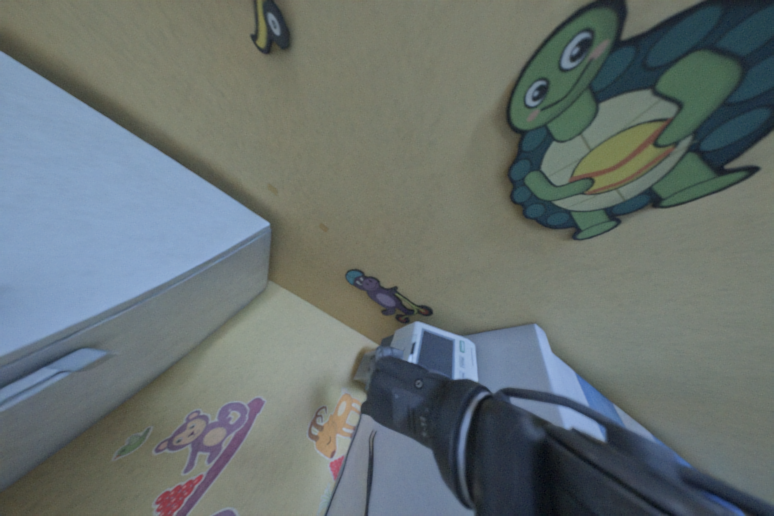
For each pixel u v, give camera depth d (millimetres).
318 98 223
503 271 311
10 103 278
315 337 678
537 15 150
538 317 364
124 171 295
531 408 301
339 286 537
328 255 442
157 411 454
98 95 333
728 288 242
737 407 373
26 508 384
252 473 487
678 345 316
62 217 251
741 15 138
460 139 205
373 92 202
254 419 517
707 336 292
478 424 113
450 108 191
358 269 444
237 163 332
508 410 105
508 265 300
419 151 224
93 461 411
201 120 298
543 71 159
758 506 76
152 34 246
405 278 410
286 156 289
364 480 482
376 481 452
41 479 393
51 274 230
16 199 244
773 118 158
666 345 322
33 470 393
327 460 568
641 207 201
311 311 708
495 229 263
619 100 160
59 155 274
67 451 406
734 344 290
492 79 171
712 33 142
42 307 220
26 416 280
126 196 283
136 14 240
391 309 524
